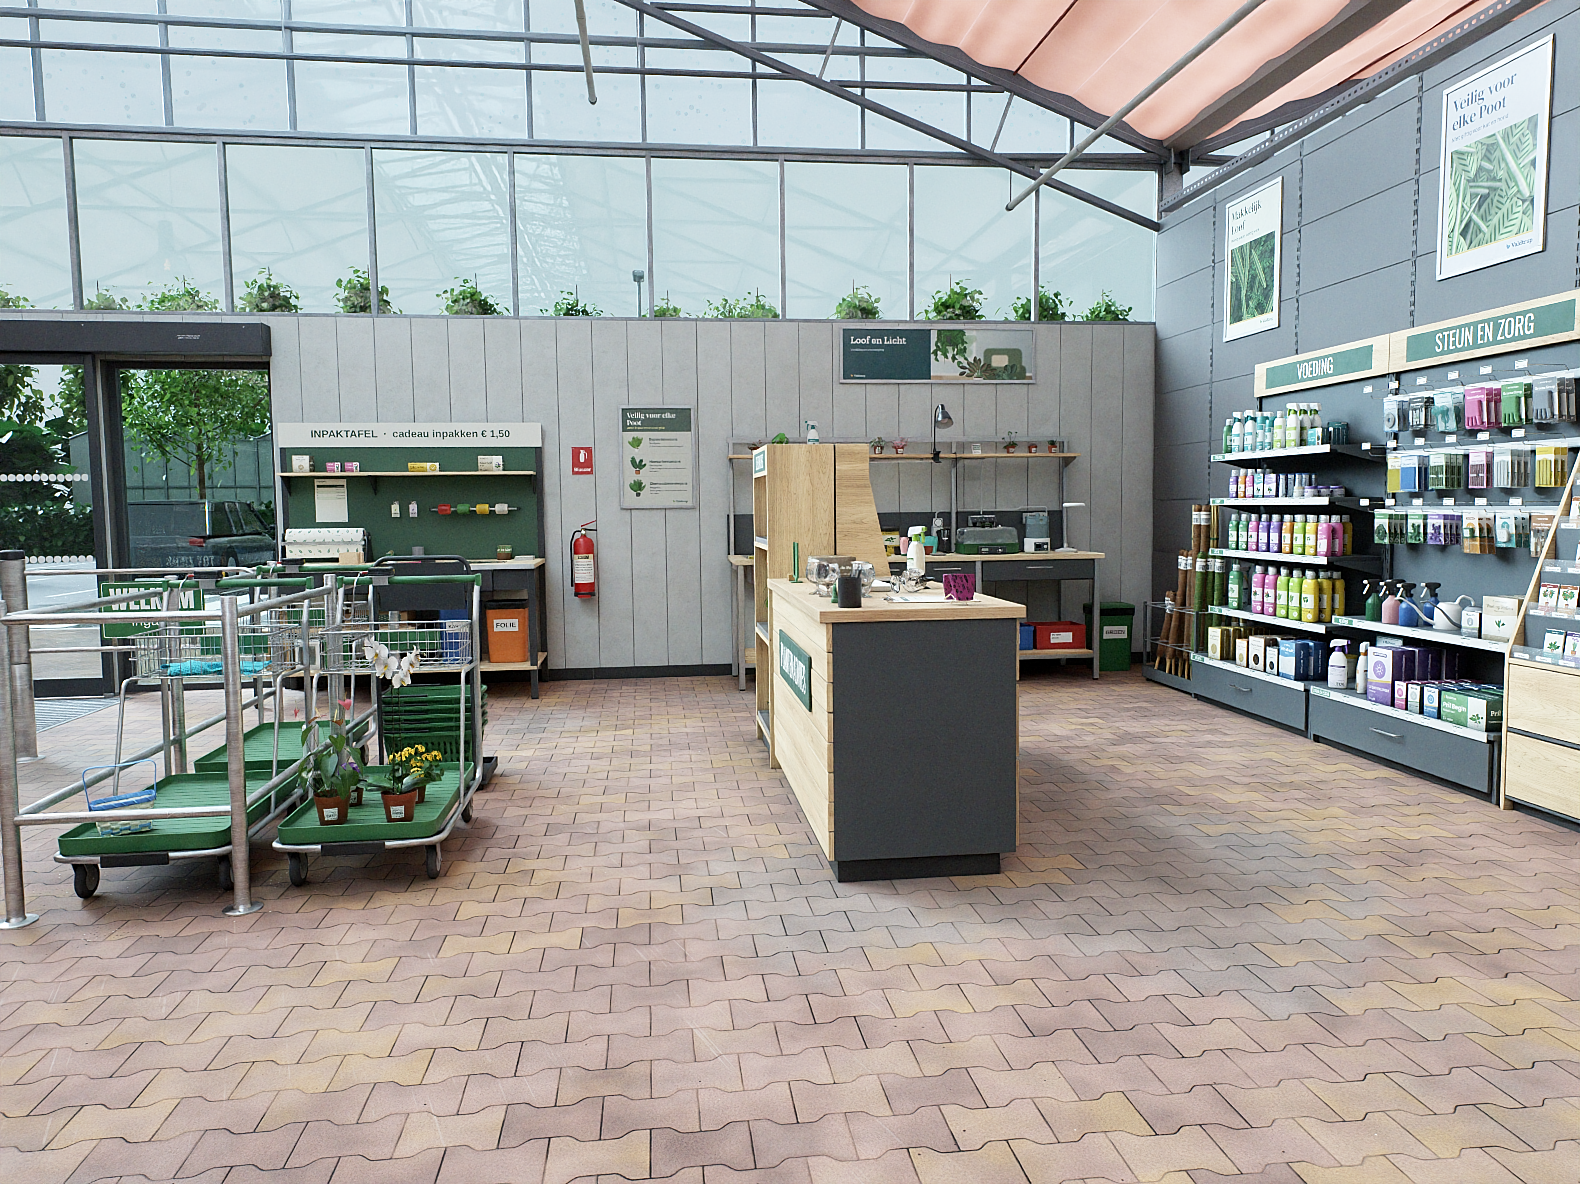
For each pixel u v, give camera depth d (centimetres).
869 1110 229.9
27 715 563.4
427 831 363.9
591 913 342.5
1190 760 534.9
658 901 352.1
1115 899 349.6
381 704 483.5
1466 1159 211.9
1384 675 513.1
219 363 767.3
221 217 757.5
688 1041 260.2
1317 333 637.7
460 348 776.6
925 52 798.9
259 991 290.7
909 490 824.2
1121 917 334.5
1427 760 484.5
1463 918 332.0
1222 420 744.2
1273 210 678.9
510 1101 235.1
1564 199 467.3
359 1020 273.3
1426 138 547.6
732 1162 212.4
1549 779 423.3
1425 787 481.5
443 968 303.2
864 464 522.2
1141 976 293.1
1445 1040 257.9
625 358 791.2
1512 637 442.1
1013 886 362.2
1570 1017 269.1
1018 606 365.4
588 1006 279.0
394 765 374.6
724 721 643.5
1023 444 832.7
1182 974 294.1
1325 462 622.3
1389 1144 216.8
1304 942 314.7
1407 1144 216.8
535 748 577.5
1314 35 641.6
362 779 401.1
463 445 776.1
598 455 793.8
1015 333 825.0
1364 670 542.0
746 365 802.3
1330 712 552.4
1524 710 434.4
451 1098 236.7
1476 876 368.5
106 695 752.2
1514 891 354.4
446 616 733.3
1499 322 490.4
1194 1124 223.9
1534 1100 232.4
